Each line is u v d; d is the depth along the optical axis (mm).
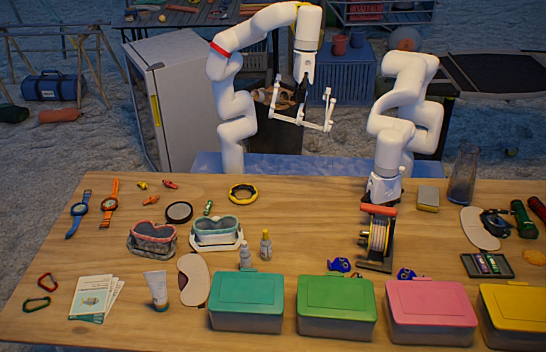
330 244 1458
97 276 1413
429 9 4282
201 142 2773
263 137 2890
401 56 1501
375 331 1196
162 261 1450
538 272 1312
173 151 2708
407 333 1180
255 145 3000
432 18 4159
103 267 1447
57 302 1347
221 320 1257
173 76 2478
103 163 3192
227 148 1867
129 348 1207
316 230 1514
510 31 4604
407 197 1615
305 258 1418
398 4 4412
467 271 1324
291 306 1278
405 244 1436
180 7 3549
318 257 1417
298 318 1245
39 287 1399
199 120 2691
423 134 1690
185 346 1200
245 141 3292
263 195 1680
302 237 1492
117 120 3680
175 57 2530
